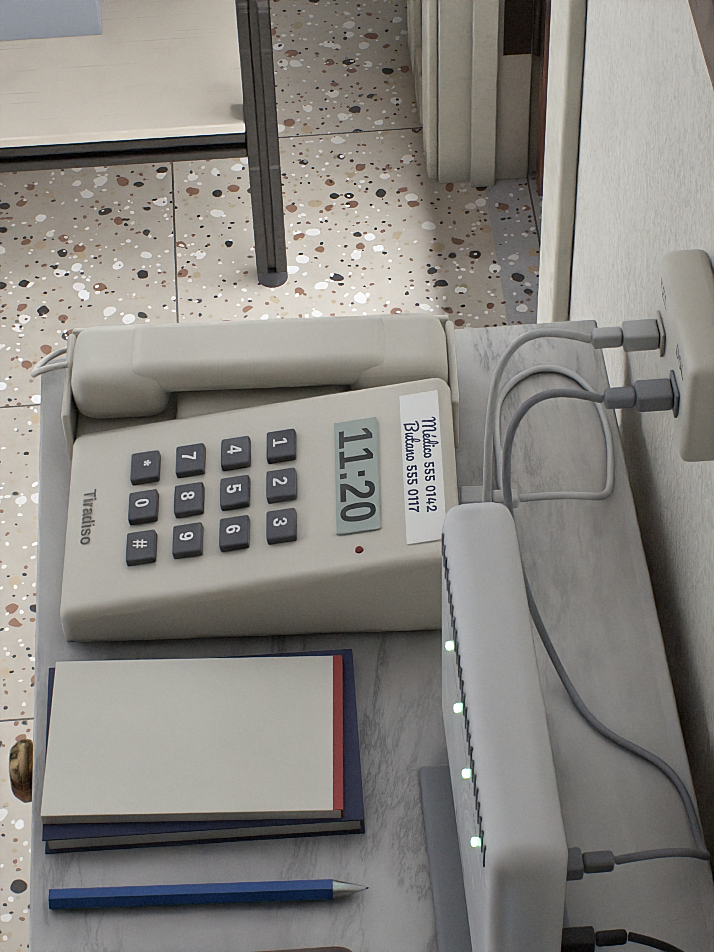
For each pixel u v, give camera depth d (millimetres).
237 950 1040
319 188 2595
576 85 1394
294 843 1077
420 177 2603
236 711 1105
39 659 1153
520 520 1206
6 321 2464
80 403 1217
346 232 2545
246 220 2562
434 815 1076
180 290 2489
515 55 2468
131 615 1136
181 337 1220
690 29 1040
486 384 1273
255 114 2310
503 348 1291
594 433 1246
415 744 1113
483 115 2512
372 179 2603
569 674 1138
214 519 1156
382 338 1217
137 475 1182
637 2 1177
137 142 2326
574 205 1467
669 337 1028
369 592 1127
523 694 934
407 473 1149
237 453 1177
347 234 2542
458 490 1172
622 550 1191
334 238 2539
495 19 2417
